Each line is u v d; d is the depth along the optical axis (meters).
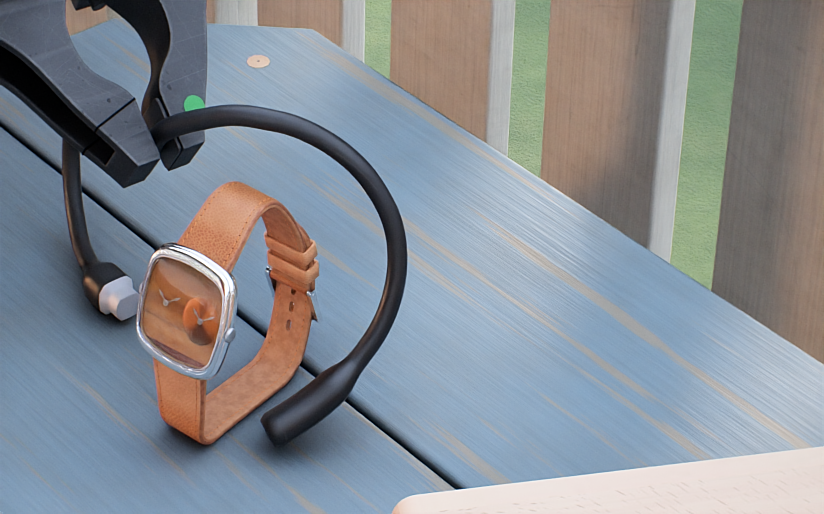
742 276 1.287
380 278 0.848
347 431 0.781
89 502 0.750
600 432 0.784
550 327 0.828
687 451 0.777
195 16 0.786
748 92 1.235
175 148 0.774
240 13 1.706
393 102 0.941
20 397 0.790
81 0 0.803
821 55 1.183
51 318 0.825
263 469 0.765
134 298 0.819
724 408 0.795
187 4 0.786
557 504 0.635
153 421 0.782
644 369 0.811
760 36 1.213
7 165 0.899
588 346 0.820
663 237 1.349
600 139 1.346
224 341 0.740
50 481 0.757
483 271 0.853
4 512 0.745
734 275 1.293
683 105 1.306
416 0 1.445
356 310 0.833
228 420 0.779
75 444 0.772
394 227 0.759
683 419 0.790
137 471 0.762
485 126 1.432
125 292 0.818
